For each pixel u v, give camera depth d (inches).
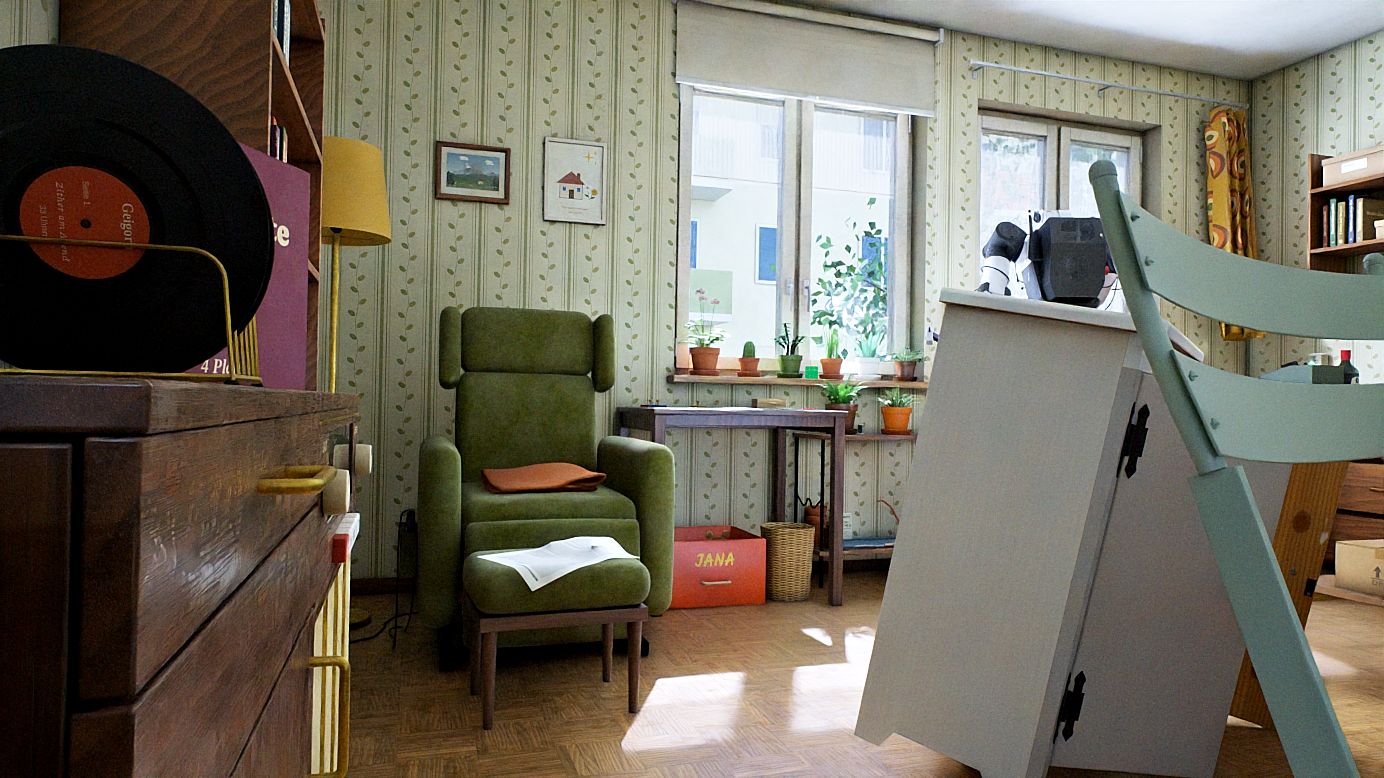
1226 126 172.76
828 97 150.62
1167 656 64.14
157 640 11.40
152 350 32.40
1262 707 79.84
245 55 51.97
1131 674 63.77
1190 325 176.14
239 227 32.04
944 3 149.07
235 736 16.76
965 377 64.96
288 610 23.75
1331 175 156.05
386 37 129.64
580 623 78.65
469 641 89.53
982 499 64.08
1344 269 161.07
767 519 147.69
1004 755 62.82
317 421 29.89
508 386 115.48
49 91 29.21
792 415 123.63
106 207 30.64
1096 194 17.24
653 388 141.77
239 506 16.65
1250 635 14.93
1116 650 63.26
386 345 129.31
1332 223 156.33
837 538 125.94
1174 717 64.96
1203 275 19.83
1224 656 65.06
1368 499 140.17
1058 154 172.09
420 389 130.73
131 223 31.00
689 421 119.69
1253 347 179.00
